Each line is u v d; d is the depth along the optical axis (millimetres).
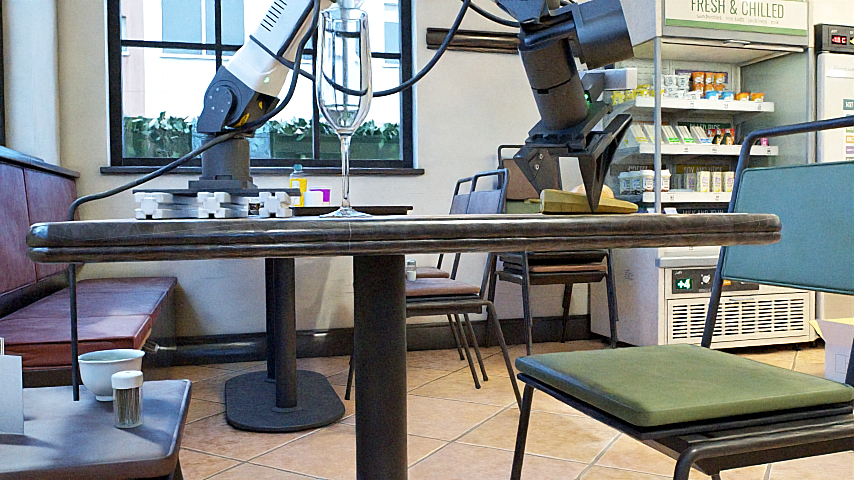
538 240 696
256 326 3560
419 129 3759
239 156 943
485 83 3853
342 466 2062
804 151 3723
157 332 2419
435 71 3774
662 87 3892
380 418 1007
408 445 2243
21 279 2223
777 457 983
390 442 1012
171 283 3086
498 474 1987
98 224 591
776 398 1002
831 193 1183
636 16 3506
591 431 2364
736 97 3951
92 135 3325
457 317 2916
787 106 3828
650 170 3616
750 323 3527
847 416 1040
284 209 825
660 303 3383
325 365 3436
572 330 4021
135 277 3322
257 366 3427
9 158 2175
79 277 3329
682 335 3420
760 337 3547
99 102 3329
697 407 960
